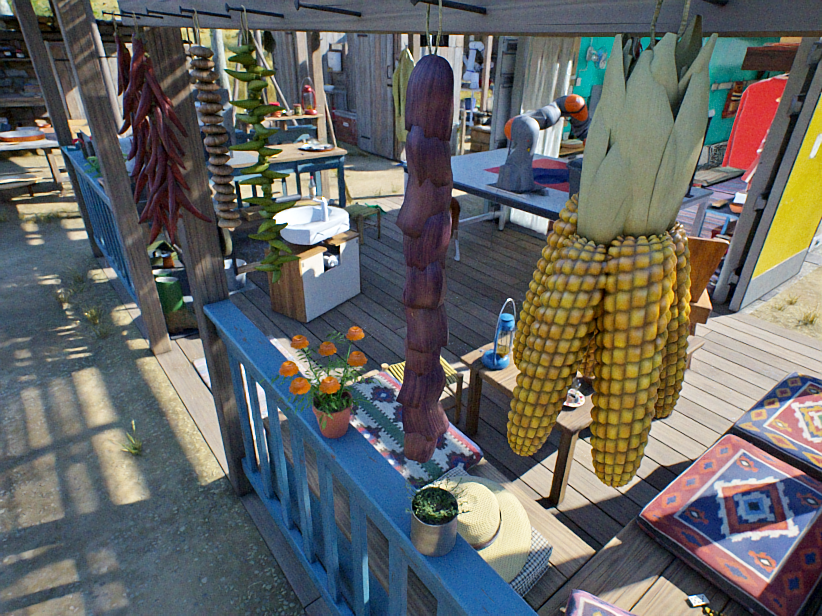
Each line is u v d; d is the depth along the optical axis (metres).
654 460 2.379
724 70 7.177
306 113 4.903
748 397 2.819
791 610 1.308
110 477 2.229
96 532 1.988
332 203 5.089
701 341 2.461
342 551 1.647
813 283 4.185
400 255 4.538
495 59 11.124
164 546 1.937
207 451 2.372
